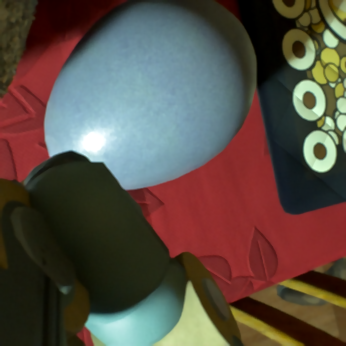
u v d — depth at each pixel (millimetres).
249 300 502
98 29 217
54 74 248
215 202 276
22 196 70
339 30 315
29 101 242
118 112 204
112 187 73
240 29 226
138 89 204
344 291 501
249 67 223
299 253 294
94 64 208
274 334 448
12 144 238
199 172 274
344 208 310
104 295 73
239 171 283
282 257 290
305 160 296
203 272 86
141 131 206
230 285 275
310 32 306
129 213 73
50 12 250
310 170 297
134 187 223
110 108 204
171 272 77
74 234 69
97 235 70
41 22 248
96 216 70
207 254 272
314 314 1244
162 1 217
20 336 53
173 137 209
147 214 261
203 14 216
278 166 288
